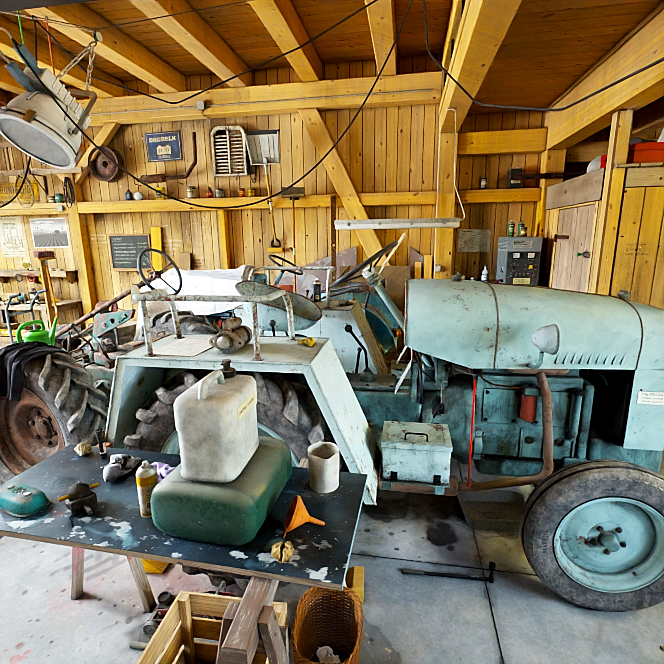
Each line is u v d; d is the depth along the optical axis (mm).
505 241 4598
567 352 2051
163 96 5180
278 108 4978
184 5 3577
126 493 1533
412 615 1955
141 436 1958
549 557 1923
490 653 1773
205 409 1206
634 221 3269
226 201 5399
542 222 4758
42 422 2673
